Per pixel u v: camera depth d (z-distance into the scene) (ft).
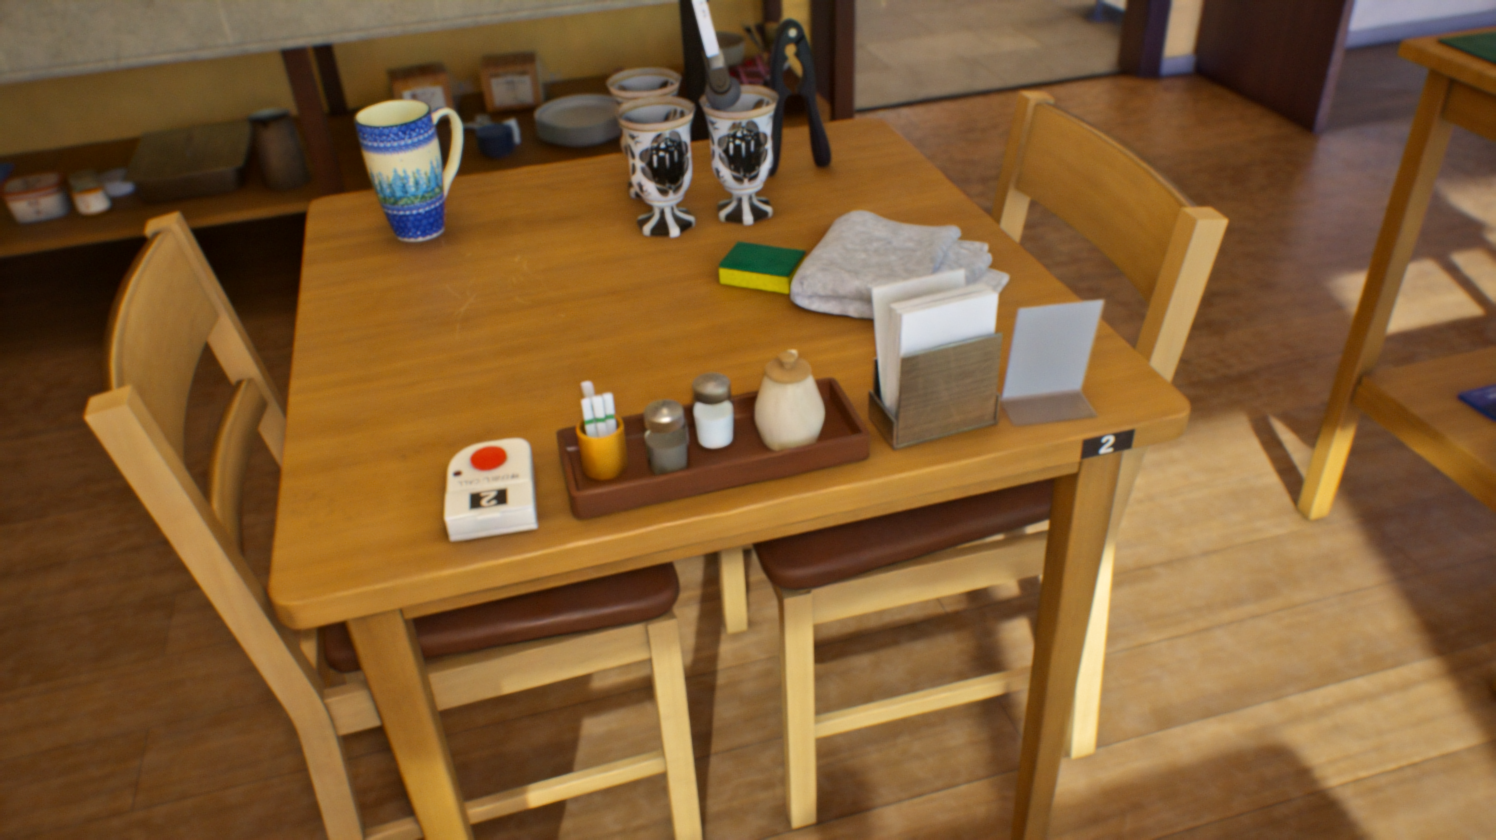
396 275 4.149
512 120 9.207
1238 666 5.504
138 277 3.684
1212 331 8.021
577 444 3.178
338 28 7.715
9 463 7.387
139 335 3.504
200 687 5.708
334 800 4.044
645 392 3.436
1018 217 4.871
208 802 5.135
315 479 3.155
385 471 3.170
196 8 7.420
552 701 5.526
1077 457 3.192
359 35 7.775
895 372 3.049
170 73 9.783
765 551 4.164
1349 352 5.779
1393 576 5.954
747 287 3.949
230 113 10.090
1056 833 4.802
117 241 10.122
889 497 3.083
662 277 4.039
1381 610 5.761
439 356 3.666
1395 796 4.872
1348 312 8.145
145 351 3.506
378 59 10.173
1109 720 5.274
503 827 4.954
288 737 5.420
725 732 5.322
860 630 5.816
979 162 10.664
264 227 10.220
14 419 7.815
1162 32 12.089
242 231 10.171
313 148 8.211
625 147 4.492
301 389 3.542
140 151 8.929
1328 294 8.367
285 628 3.665
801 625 4.197
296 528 2.983
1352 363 5.774
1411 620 5.696
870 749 5.203
